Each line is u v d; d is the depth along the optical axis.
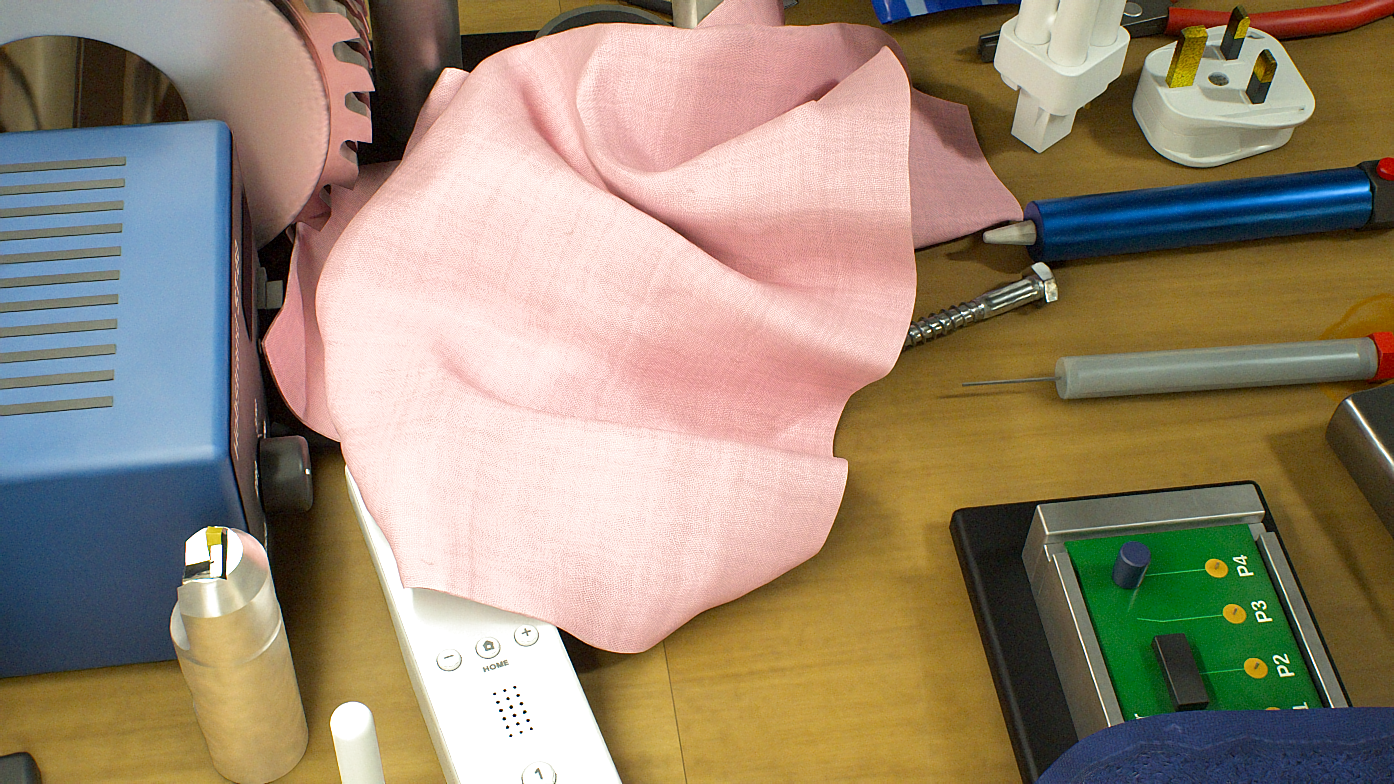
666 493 0.497
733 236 0.523
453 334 0.536
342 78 0.516
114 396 0.436
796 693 0.496
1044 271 0.579
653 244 0.517
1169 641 0.469
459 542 0.474
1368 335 0.570
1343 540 0.535
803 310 0.516
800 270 0.533
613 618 0.488
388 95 0.591
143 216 0.473
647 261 0.518
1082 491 0.542
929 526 0.532
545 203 0.523
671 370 0.538
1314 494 0.545
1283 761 0.443
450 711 0.456
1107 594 0.482
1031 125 0.627
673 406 0.543
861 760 0.484
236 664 0.429
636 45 0.539
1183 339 0.582
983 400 0.563
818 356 0.518
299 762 0.477
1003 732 0.491
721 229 0.520
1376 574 0.528
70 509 0.433
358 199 0.579
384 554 0.484
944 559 0.525
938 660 0.504
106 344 0.445
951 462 0.547
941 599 0.517
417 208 0.532
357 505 0.495
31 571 0.449
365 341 0.529
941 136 0.621
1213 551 0.492
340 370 0.524
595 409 0.533
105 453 0.425
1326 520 0.540
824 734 0.489
